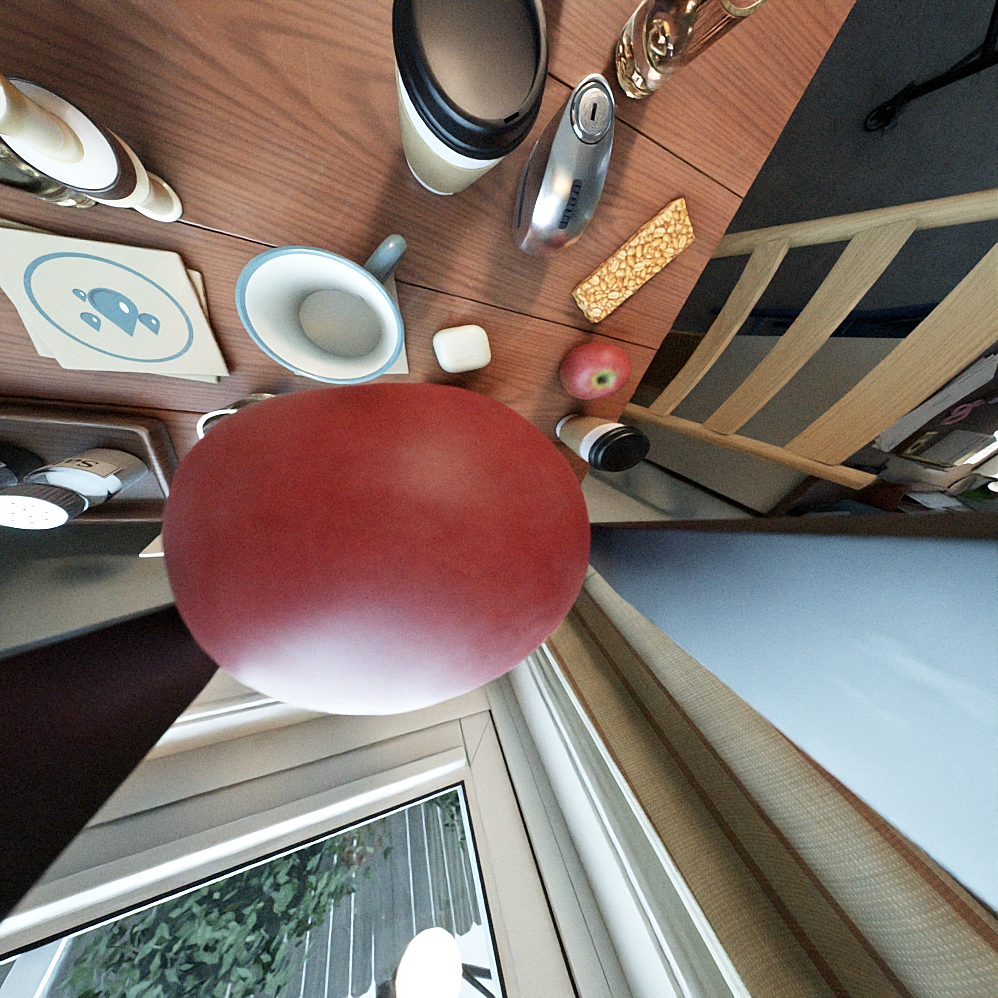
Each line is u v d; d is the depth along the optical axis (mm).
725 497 982
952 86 870
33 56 143
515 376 321
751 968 143
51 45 143
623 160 232
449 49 119
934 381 344
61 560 324
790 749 152
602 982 185
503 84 128
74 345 203
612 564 56
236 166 181
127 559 341
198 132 170
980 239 1268
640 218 260
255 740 261
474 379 310
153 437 238
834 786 140
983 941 105
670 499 865
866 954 120
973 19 784
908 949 111
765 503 825
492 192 222
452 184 186
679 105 221
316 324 234
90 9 140
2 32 138
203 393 250
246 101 168
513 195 226
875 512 777
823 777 143
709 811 180
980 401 673
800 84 233
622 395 380
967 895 114
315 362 205
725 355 929
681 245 272
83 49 146
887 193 1020
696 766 189
